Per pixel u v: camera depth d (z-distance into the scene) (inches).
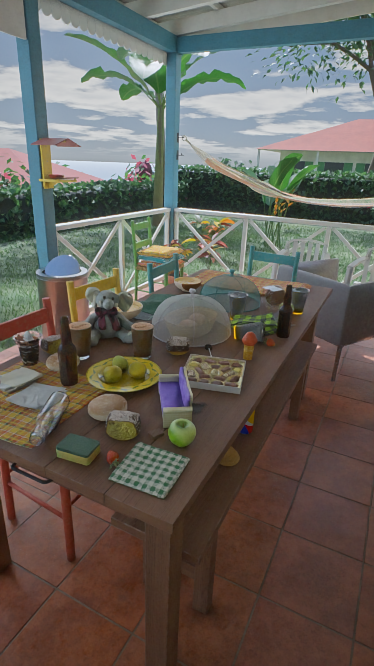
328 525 71.82
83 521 70.70
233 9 156.10
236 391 54.12
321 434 96.14
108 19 132.76
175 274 107.94
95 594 58.95
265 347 68.32
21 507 72.99
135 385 53.73
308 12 159.44
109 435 44.28
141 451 42.32
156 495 37.06
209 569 53.46
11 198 305.19
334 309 113.63
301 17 160.97
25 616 55.79
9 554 62.29
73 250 142.22
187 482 38.95
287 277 127.01
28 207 321.14
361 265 264.55
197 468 40.77
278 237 315.91
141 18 146.34
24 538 67.11
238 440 64.24
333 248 315.56
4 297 180.53
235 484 55.42
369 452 90.70
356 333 116.60
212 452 43.11
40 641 52.99
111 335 68.57
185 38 166.79
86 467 40.34
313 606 58.51
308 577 62.60
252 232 367.56
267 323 74.64
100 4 127.84
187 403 45.97
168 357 63.53
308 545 67.88
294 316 82.87
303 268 130.91
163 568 42.18
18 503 73.81
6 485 67.45
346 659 52.36
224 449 43.92
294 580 62.07
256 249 305.65
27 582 60.23
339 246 321.49
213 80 347.83
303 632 55.20
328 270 136.03
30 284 201.65
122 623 55.40
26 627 54.50
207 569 53.62
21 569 62.08
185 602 58.36
